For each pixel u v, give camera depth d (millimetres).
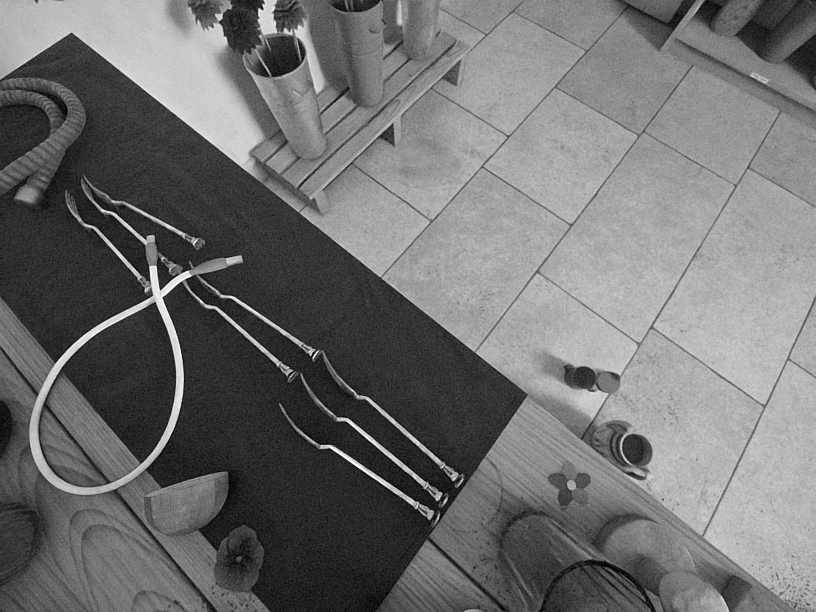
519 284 1266
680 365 1174
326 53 1267
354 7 1099
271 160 1245
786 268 1283
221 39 949
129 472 285
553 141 1464
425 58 1392
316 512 273
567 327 1216
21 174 337
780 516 1032
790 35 1362
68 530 271
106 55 774
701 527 1025
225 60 994
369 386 303
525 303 1244
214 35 928
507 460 287
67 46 434
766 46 1445
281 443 289
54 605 256
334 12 990
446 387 303
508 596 258
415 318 322
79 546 268
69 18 689
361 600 255
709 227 1336
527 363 1178
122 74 418
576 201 1373
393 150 1451
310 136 1136
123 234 350
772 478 1064
